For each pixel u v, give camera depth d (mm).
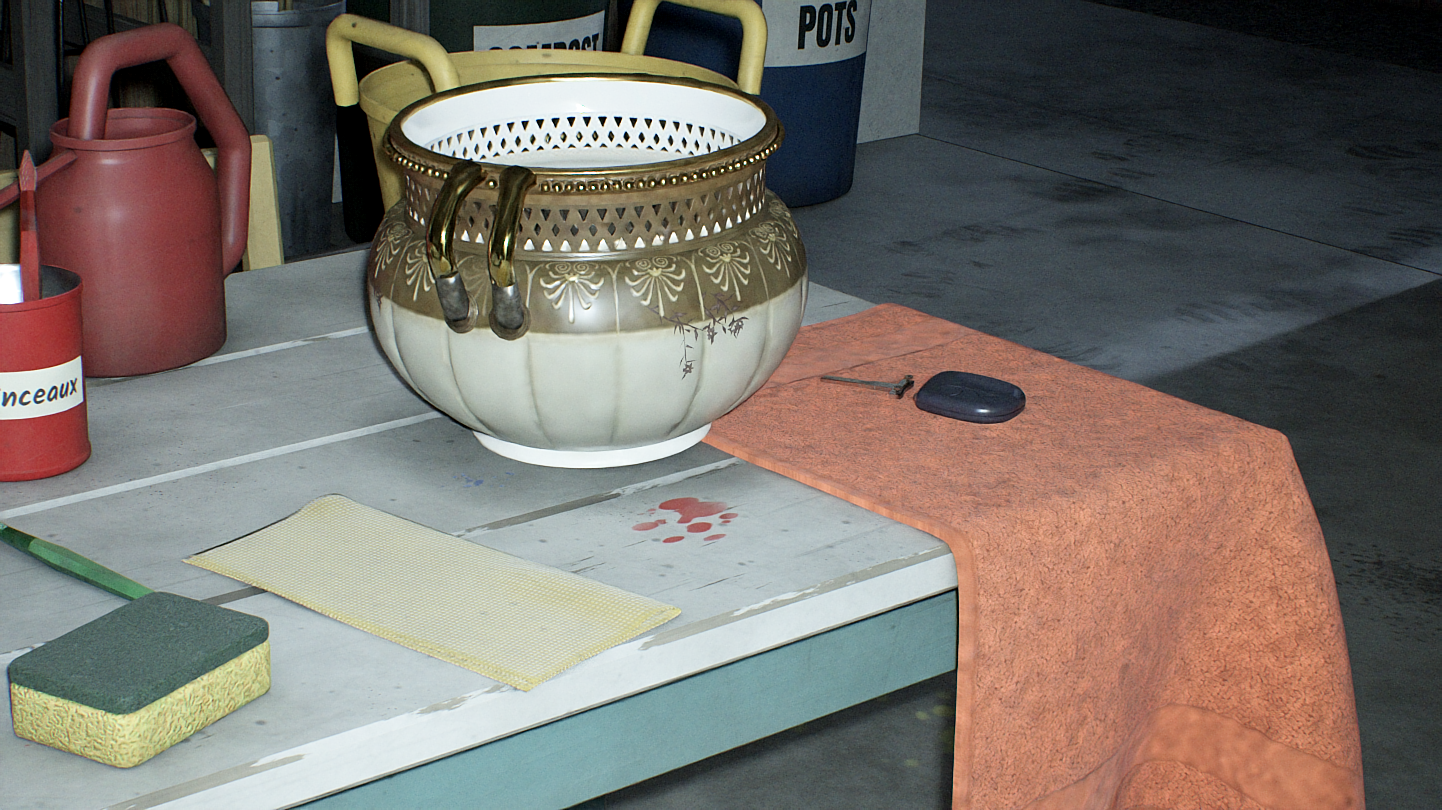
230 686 1110
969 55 5155
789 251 1396
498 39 3552
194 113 3536
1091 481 1397
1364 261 3817
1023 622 1358
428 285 1351
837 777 2228
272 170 1969
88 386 1518
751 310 1361
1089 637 1399
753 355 1373
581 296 1324
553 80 1494
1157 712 1509
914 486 1386
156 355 1531
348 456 1416
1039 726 1388
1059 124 4603
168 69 3281
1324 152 4461
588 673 1180
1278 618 1488
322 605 1221
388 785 1204
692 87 1479
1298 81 5011
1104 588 1397
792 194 3993
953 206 4046
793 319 1399
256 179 1962
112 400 1491
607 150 1506
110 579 1230
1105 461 1426
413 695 1139
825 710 1386
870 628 1392
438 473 1396
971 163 4313
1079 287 3647
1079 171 4283
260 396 1504
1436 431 3117
